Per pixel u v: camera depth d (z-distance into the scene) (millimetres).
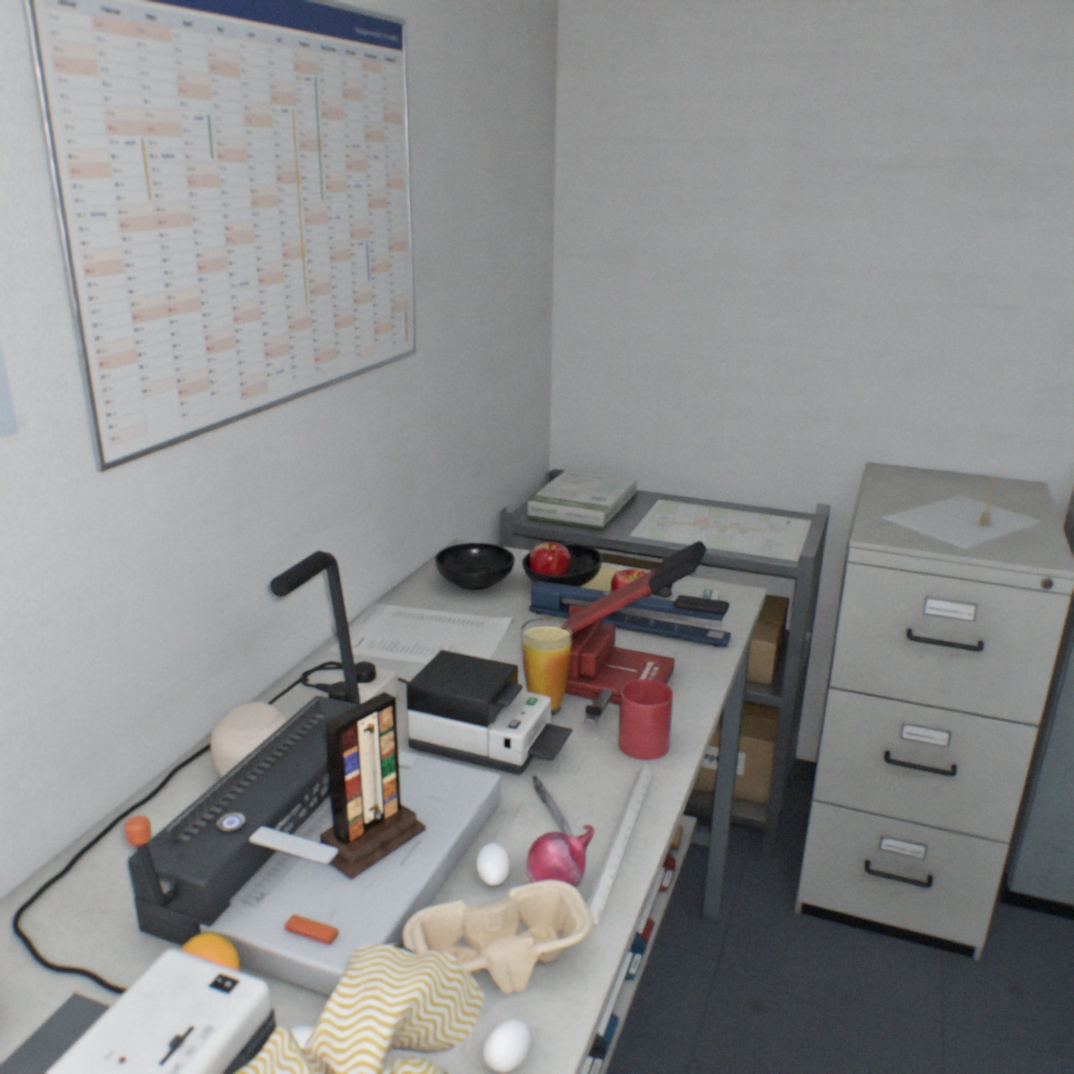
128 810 1325
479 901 1185
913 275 2342
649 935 1944
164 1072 852
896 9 2161
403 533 2054
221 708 1546
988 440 2412
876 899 2278
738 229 2450
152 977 951
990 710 2017
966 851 2150
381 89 1704
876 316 2405
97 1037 885
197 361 1364
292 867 1164
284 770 1243
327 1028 876
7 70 1022
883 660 2064
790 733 2428
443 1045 938
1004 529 2073
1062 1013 2119
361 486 1859
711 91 2359
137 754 1376
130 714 1351
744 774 2602
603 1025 1737
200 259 1338
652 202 2503
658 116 2423
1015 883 2352
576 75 2459
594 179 2535
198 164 1306
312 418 1668
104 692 1297
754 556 2325
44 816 1228
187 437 1363
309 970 1033
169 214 1270
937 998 2157
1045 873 2315
